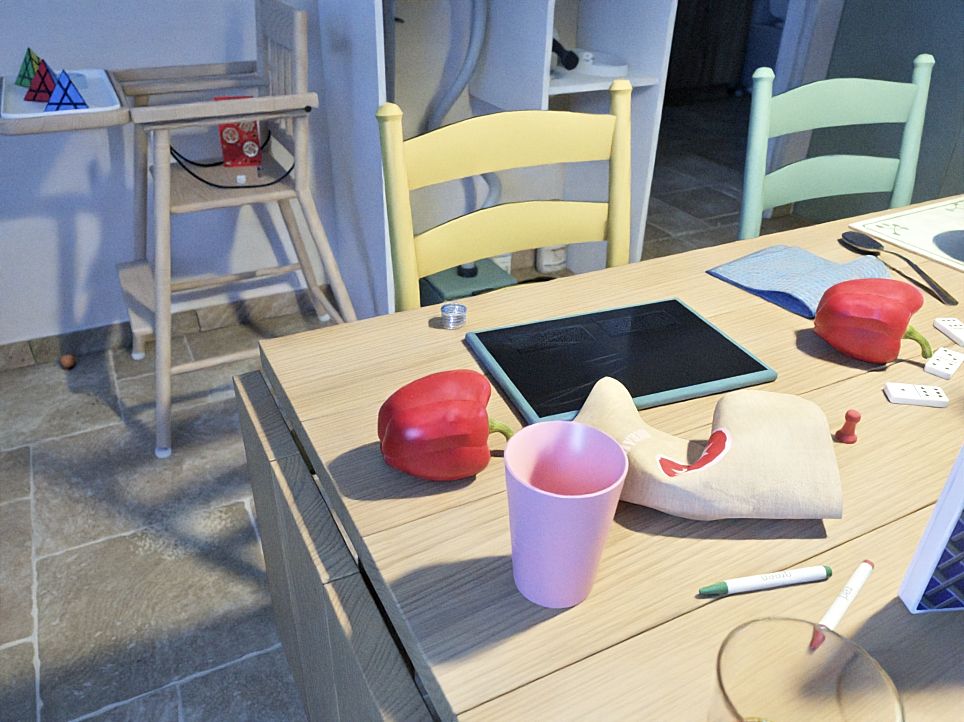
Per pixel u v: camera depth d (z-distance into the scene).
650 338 0.752
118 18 1.844
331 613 0.527
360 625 0.504
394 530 0.534
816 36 2.865
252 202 1.704
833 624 0.463
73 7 1.793
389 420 0.558
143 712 1.243
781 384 0.704
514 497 0.441
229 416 1.945
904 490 0.580
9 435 1.861
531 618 0.471
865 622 0.473
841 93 1.263
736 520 0.549
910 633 0.466
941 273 0.921
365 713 0.493
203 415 1.946
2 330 2.064
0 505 1.653
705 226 3.130
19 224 1.960
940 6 2.539
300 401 0.666
